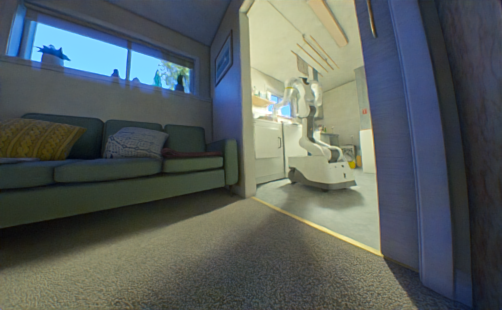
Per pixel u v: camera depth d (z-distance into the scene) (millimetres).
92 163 636
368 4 444
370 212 774
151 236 622
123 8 1425
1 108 839
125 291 352
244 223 730
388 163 437
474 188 250
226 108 1519
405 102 402
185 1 1423
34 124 682
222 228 686
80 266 429
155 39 1627
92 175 616
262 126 1684
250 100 1260
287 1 1478
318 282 372
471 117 238
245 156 1172
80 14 1188
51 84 1014
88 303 311
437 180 318
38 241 550
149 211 916
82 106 1133
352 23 1759
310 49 2246
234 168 1158
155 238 607
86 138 953
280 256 482
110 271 417
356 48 2228
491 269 197
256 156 1538
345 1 1476
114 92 1285
